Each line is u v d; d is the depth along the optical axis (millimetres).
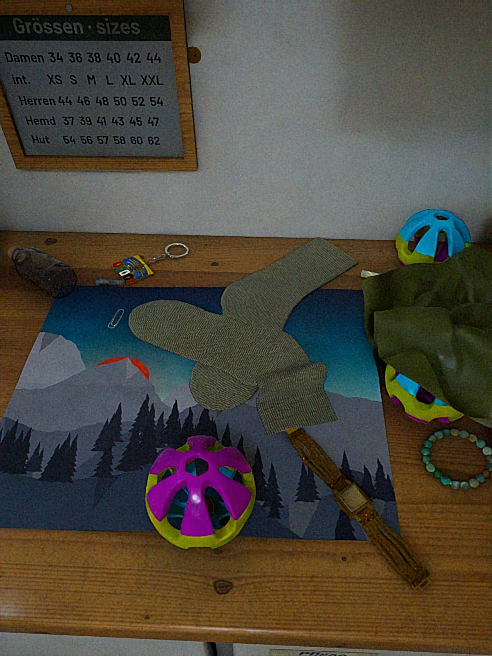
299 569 403
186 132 587
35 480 452
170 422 491
